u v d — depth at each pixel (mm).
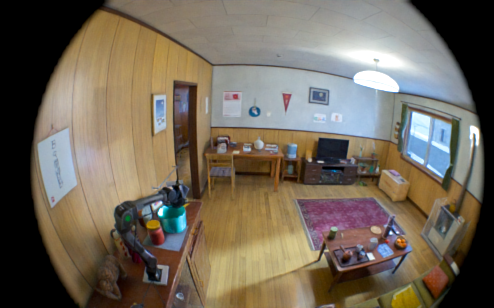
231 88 3917
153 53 1254
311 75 3837
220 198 3557
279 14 1063
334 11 833
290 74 3831
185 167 4860
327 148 4139
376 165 4359
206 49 2254
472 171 1392
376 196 3765
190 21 1136
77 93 524
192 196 3548
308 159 4136
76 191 605
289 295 1702
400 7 409
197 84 2777
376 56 1582
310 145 4413
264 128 4243
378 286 1613
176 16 969
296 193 3867
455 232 1417
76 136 591
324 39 1526
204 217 2973
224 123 4187
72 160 574
